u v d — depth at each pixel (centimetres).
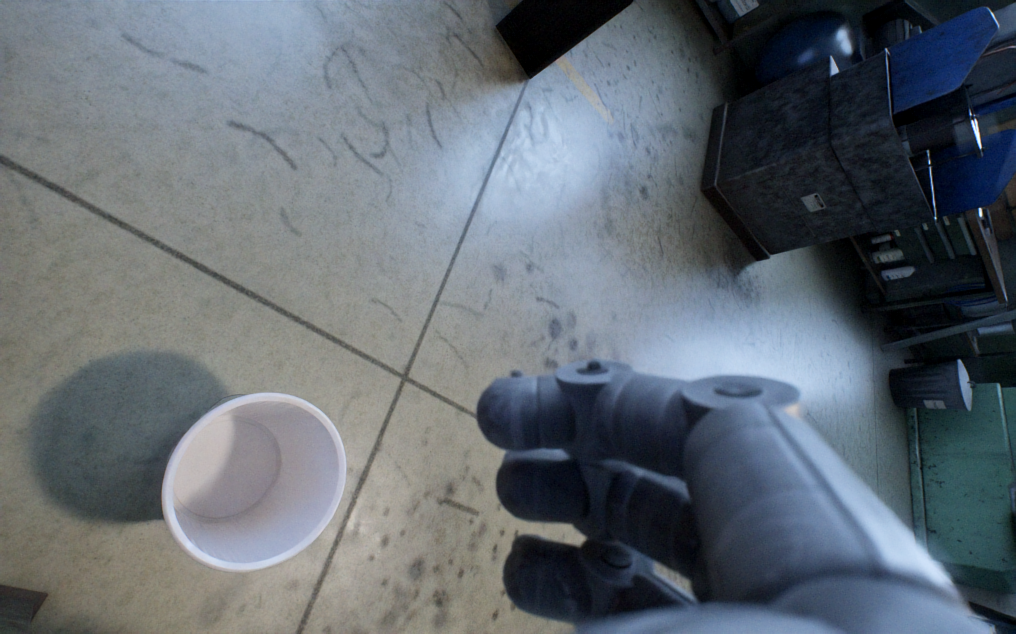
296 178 119.7
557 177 185.1
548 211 178.7
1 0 89.3
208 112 109.1
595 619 9.9
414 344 133.8
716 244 263.8
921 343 475.0
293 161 119.9
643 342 204.9
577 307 180.8
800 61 272.6
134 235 96.8
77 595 83.6
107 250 93.6
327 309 119.6
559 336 172.0
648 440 7.9
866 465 370.6
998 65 212.7
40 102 90.6
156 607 90.1
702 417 7.2
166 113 103.7
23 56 90.1
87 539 85.5
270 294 111.6
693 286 240.1
